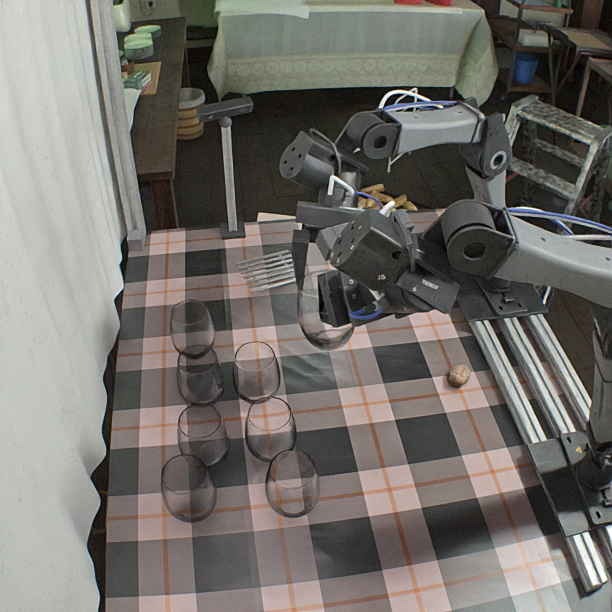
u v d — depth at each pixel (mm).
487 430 1077
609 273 627
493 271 629
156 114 2459
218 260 1437
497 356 1175
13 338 658
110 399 1734
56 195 902
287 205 3211
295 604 834
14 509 576
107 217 1322
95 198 1166
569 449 986
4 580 522
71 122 1011
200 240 1496
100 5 1098
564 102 4466
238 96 4311
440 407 1118
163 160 2153
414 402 1127
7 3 664
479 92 4128
